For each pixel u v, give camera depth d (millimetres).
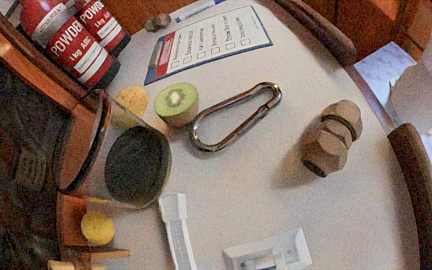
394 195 95
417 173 78
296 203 131
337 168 109
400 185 96
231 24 277
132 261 145
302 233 115
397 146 106
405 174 95
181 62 267
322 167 110
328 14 1065
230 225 140
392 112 267
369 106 142
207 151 172
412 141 86
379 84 306
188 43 290
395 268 59
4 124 198
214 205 153
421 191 70
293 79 189
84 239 169
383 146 119
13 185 207
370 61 340
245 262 117
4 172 118
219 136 186
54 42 171
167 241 148
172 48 301
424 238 51
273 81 196
